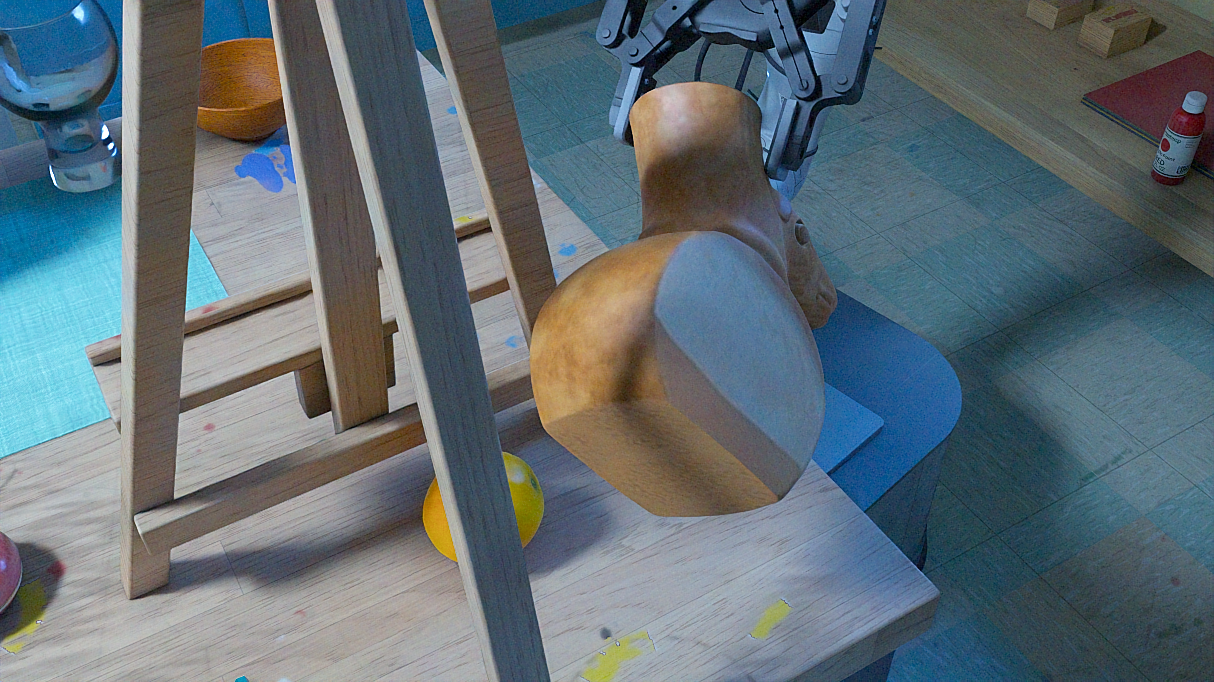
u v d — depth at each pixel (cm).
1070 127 200.1
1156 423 177.0
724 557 68.7
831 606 66.2
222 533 70.5
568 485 72.9
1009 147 231.5
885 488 129.5
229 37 219.5
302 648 64.6
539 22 260.6
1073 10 224.2
